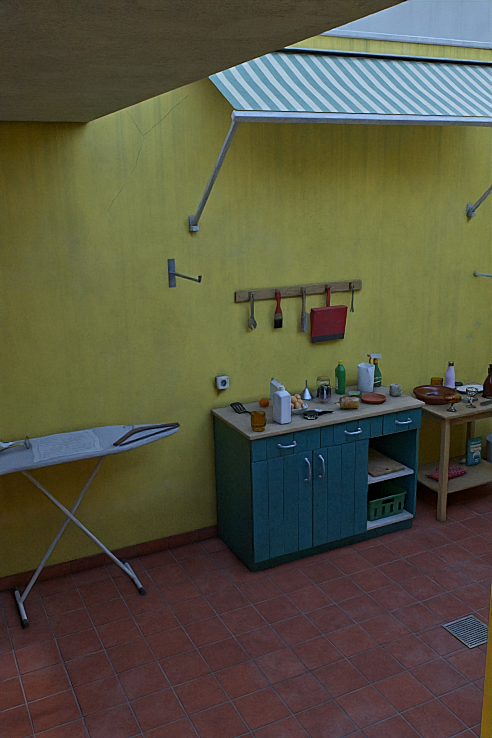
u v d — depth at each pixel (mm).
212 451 4302
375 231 4476
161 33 1548
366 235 4452
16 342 3638
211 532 4416
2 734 2868
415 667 3208
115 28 1489
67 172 3564
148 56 1815
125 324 3878
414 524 4543
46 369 3739
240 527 4077
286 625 3533
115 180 3680
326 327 4407
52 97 2570
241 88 3402
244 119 3235
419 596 3753
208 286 4048
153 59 1859
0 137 3391
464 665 3210
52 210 3573
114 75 2106
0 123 3378
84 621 3605
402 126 4391
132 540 4194
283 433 3839
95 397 3894
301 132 4093
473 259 4891
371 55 4075
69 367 3791
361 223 4416
